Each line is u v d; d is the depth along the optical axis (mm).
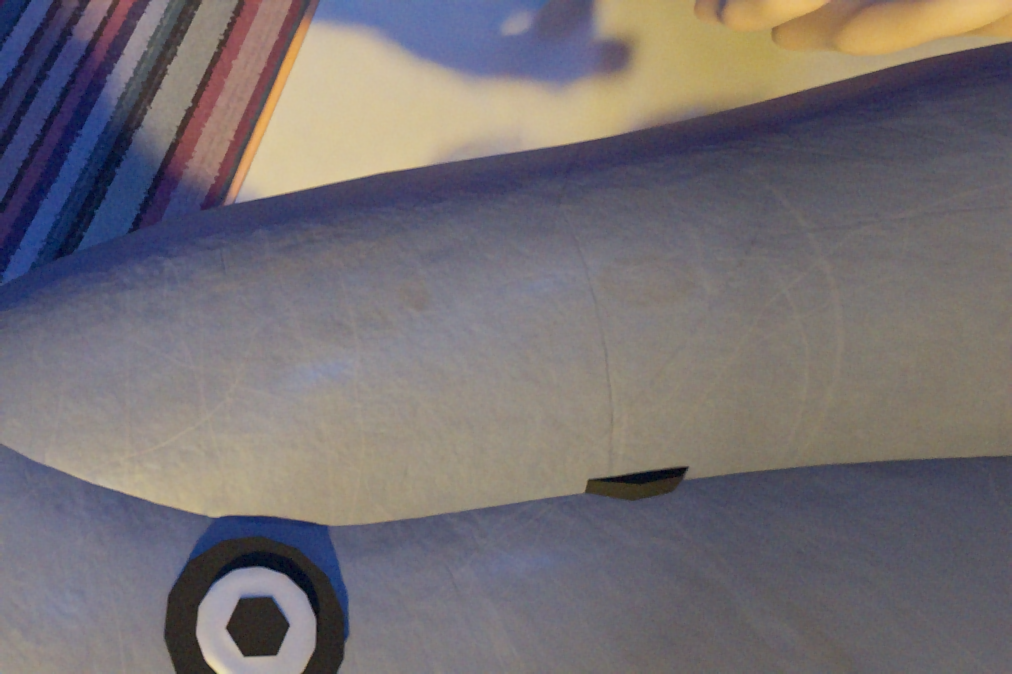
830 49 204
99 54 1120
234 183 286
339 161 284
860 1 200
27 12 1150
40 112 1104
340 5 301
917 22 185
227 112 1080
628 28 287
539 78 285
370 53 294
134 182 1066
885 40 191
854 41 196
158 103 1093
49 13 1146
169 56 1111
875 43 193
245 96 1084
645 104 278
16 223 1065
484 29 293
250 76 1092
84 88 1108
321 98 291
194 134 1076
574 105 281
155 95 1096
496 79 287
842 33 198
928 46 274
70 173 1077
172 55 1111
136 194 1061
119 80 1107
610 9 290
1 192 1079
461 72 289
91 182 1071
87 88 1108
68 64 1120
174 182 1061
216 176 1058
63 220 1061
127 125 1088
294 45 298
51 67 1121
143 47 1118
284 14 1114
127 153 1077
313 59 296
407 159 282
